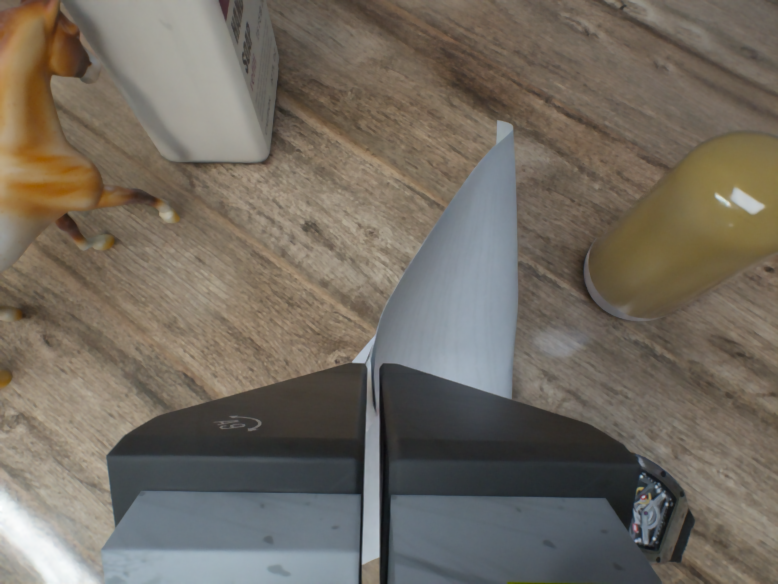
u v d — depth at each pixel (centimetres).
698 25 41.1
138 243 35.0
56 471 30.4
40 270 34.4
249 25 29.8
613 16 41.4
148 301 33.7
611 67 39.8
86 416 31.4
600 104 38.7
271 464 5.1
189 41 26.0
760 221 20.8
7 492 30.0
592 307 33.7
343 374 9.7
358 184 36.5
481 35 40.7
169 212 34.2
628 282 28.3
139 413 31.4
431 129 38.0
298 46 40.3
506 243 26.3
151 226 35.4
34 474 30.3
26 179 23.9
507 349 27.8
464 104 38.7
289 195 36.2
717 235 21.8
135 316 33.4
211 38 25.9
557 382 32.1
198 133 32.7
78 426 31.2
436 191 36.3
